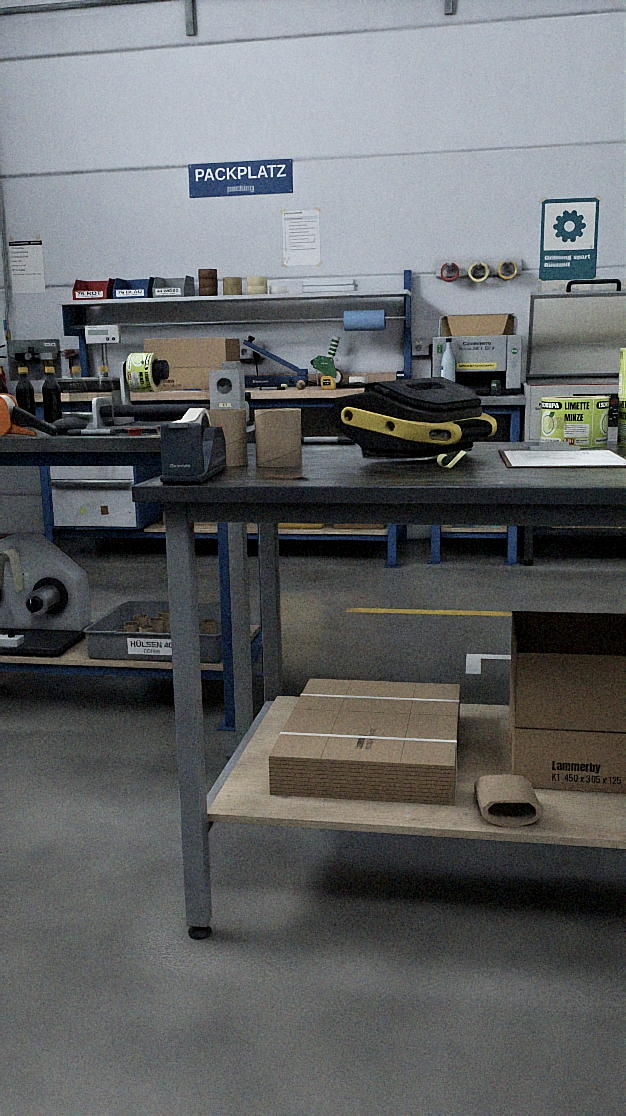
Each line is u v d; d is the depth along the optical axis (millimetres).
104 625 2982
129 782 2416
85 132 5407
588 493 1427
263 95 5200
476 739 2058
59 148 5451
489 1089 1379
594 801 1762
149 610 3172
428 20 4981
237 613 2460
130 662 2828
